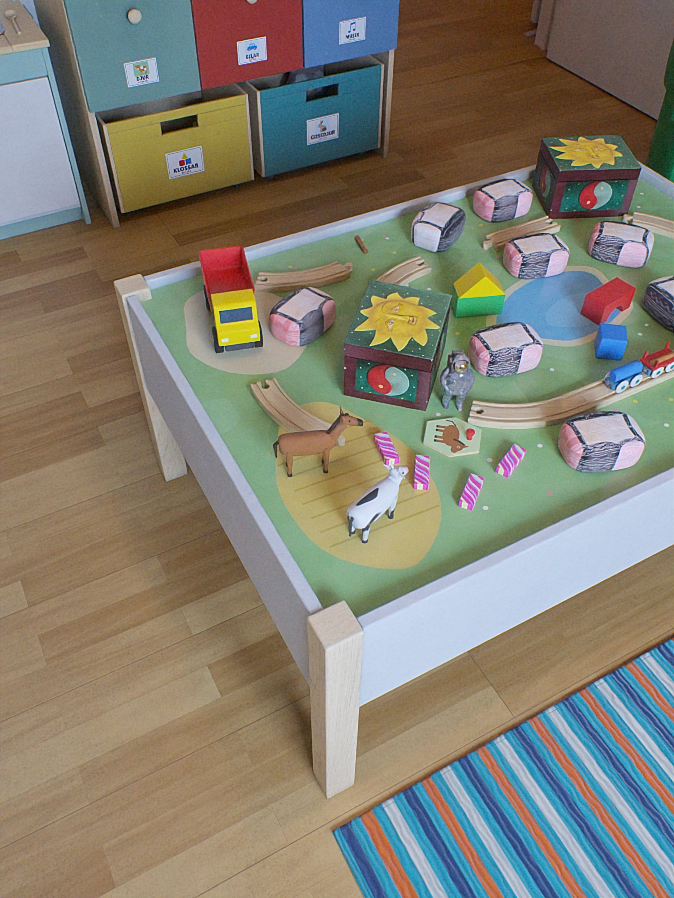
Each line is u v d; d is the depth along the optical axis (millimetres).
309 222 2340
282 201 2420
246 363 1219
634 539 1120
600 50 2906
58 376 1876
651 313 1295
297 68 2231
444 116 2819
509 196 1469
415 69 3096
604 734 1287
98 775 1244
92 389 1846
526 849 1169
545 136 2719
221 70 2131
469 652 1392
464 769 1248
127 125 2127
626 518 1051
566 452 1066
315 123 2397
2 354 1929
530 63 3142
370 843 1173
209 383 1188
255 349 1242
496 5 3583
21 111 2033
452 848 1169
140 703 1325
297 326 1214
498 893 1129
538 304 1324
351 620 890
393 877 1142
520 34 3348
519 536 998
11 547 1540
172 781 1238
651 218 1486
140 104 2487
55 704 1323
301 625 963
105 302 2072
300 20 2143
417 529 1004
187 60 2069
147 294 1320
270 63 2184
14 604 1453
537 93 2953
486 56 3175
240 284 1277
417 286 1357
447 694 1339
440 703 1328
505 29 3386
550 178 1480
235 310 1170
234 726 1299
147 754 1267
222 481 1100
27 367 1897
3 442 1729
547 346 1250
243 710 1318
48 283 2127
